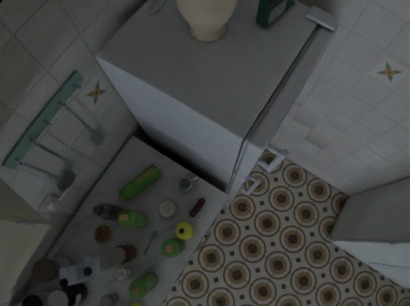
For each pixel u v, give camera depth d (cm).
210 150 86.5
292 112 149.3
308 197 203.5
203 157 101.2
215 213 114.2
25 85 58.7
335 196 203.3
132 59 68.2
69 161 87.3
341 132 137.5
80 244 111.7
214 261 192.8
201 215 114.1
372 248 142.6
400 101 94.3
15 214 43.6
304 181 207.0
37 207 88.9
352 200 189.0
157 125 98.7
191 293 187.4
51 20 54.5
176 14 72.0
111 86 90.9
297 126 159.4
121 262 95.4
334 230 189.6
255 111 63.7
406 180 132.1
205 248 195.2
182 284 189.1
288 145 189.1
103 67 73.5
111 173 119.5
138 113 99.3
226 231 198.3
